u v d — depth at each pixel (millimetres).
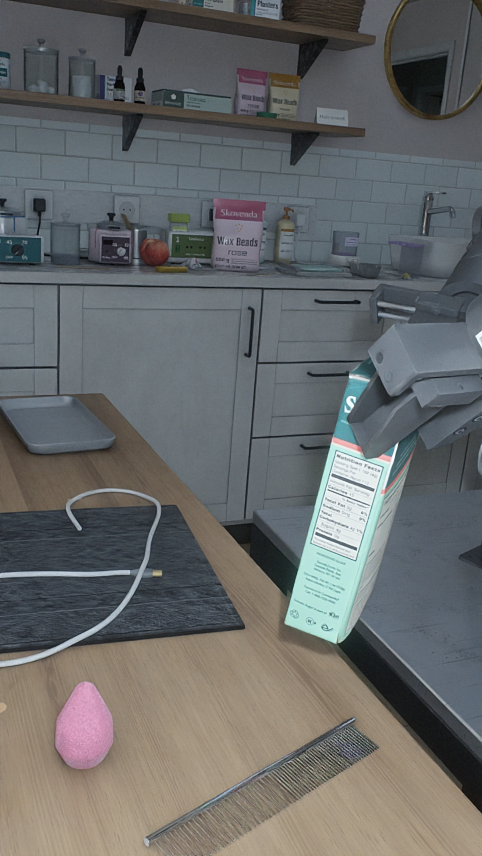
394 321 2577
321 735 578
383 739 588
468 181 3097
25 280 2086
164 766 545
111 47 2470
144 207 2612
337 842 492
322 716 608
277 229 2751
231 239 2413
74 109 2425
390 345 359
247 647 691
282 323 2429
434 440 467
